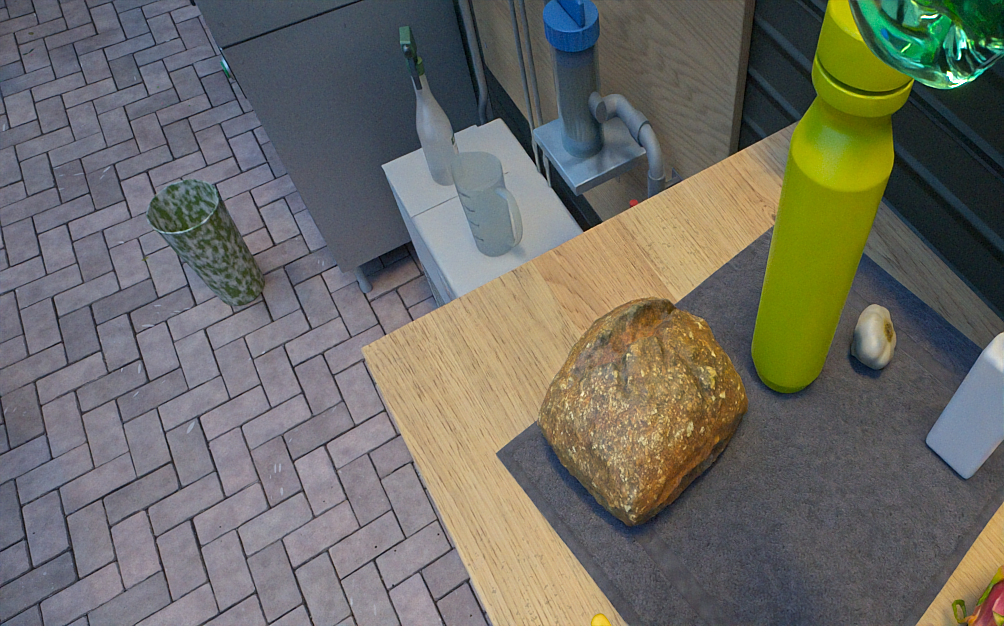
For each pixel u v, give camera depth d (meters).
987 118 0.464
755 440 0.463
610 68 0.889
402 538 1.461
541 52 1.072
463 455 0.455
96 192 1.894
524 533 0.431
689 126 0.780
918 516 0.441
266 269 1.789
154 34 2.226
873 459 0.459
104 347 1.659
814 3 0.554
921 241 0.560
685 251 0.546
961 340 0.509
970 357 0.502
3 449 1.526
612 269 0.535
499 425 0.467
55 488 1.490
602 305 0.518
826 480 0.451
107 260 1.787
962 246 0.533
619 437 0.375
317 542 1.451
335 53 1.304
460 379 0.483
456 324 0.505
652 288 0.527
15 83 2.092
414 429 0.463
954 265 0.548
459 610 1.394
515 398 0.477
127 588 1.393
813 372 0.457
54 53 2.164
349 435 1.573
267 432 1.569
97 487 1.491
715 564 0.422
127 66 2.147
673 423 0.381
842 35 0.278
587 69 0.792
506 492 0.444
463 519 0.434
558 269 0.533
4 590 1.382
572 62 0.776
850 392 0.484
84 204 1.872
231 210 1.880
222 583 1.403
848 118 0.302
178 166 1.952
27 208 1.859
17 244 1.799
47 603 1.373
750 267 0.534
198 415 1.585
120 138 1.997
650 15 0.747
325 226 1.538
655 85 0.806
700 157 0.790
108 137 1.997
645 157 0.897
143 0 2.309
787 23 0.591
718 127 0.729
